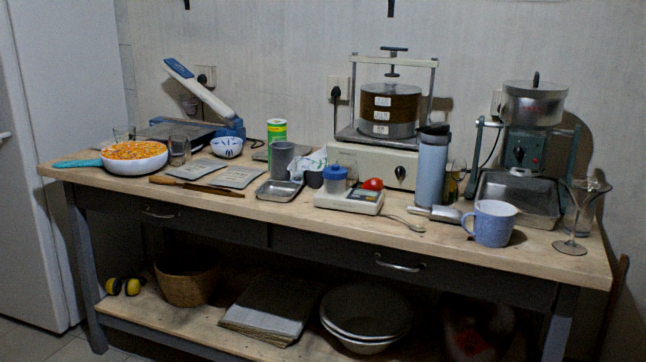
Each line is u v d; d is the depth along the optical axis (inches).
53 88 74.34
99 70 81.93
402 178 60.21
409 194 60.64
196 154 73.75
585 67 61.01
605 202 65.27
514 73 64.31
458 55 66.21
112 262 91.74
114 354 81.08
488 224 47.17
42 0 70.44
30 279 80.90
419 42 67.58
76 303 85.13
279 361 66.54
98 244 87.77
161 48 84.11
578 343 73.13
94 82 81.35
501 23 62.96
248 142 80.16
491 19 63.24
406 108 60.33
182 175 64.25
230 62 79.89
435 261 51.85
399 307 71.86
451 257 48.59
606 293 69.15
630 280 67.34
